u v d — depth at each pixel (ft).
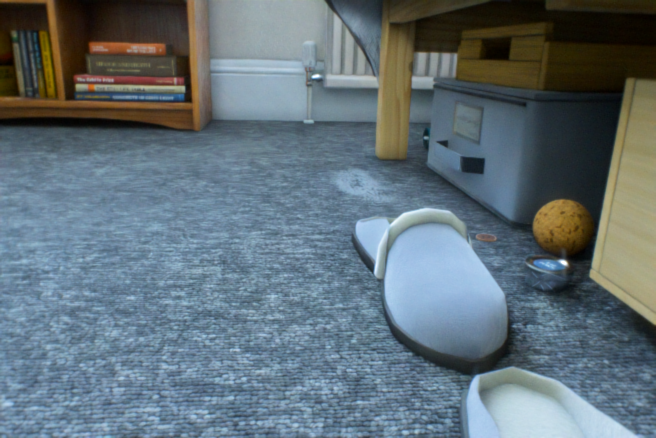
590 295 1.650
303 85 5.631
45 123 5.039
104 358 1.245
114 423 1.030
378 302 1.566
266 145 4.160
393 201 2.657
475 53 2.870
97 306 1.495
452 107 3.006
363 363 1.254
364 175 3.197
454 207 2.580
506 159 2.341
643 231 1.319
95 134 4.472
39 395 1.106
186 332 1.370
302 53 5.366
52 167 3.205
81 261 1.807
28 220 2.217
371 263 1.774
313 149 4.041
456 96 2.940
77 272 1.718
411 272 1.420
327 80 5.373
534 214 2.231
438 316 1.248
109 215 2.313
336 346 1.324
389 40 3.453
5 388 1.126
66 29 4.662
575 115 2.120
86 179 2.935
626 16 3.653
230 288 1.632
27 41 4.764
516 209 2.256
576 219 1.863
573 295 1.647
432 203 2.640
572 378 1.216
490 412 1.015
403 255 1.507
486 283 1.363
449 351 1.232
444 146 2.863
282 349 1.304
